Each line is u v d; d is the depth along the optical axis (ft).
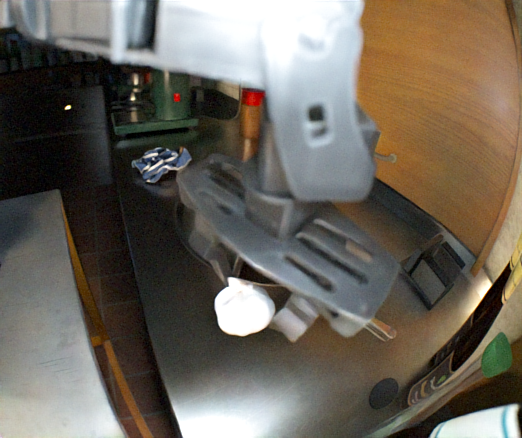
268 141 0.313
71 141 6.378
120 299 4.008
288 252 0.383
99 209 6.347
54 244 1.405
